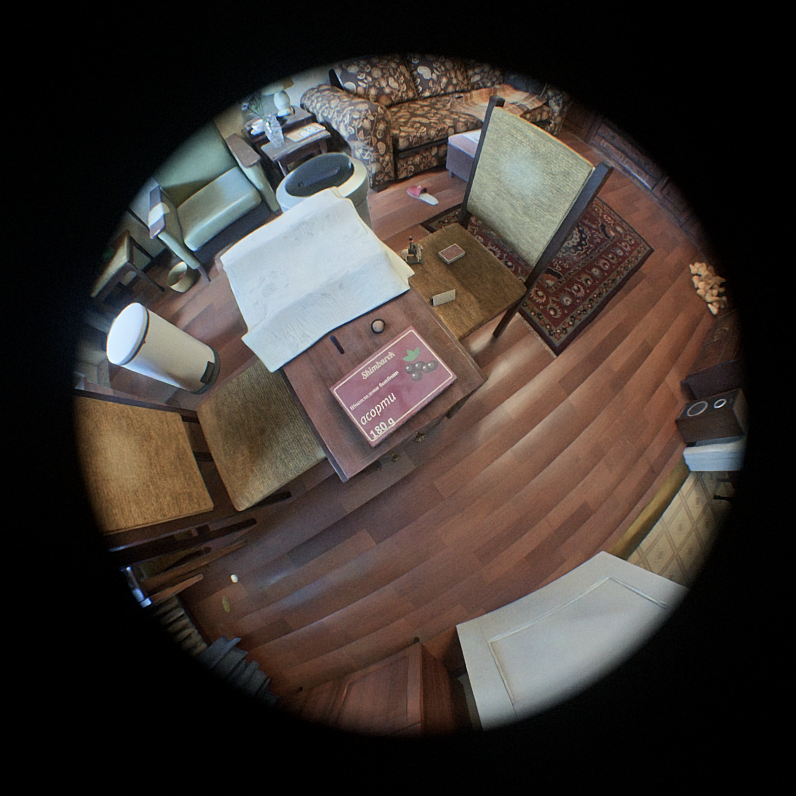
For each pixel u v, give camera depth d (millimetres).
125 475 439
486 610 1111
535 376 1367
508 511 1225
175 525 528
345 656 1051
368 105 1010
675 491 1195
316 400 584
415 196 1647
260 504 958
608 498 1217
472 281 946
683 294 1513
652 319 1452
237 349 1423
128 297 1574
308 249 657
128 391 1382
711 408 1026
